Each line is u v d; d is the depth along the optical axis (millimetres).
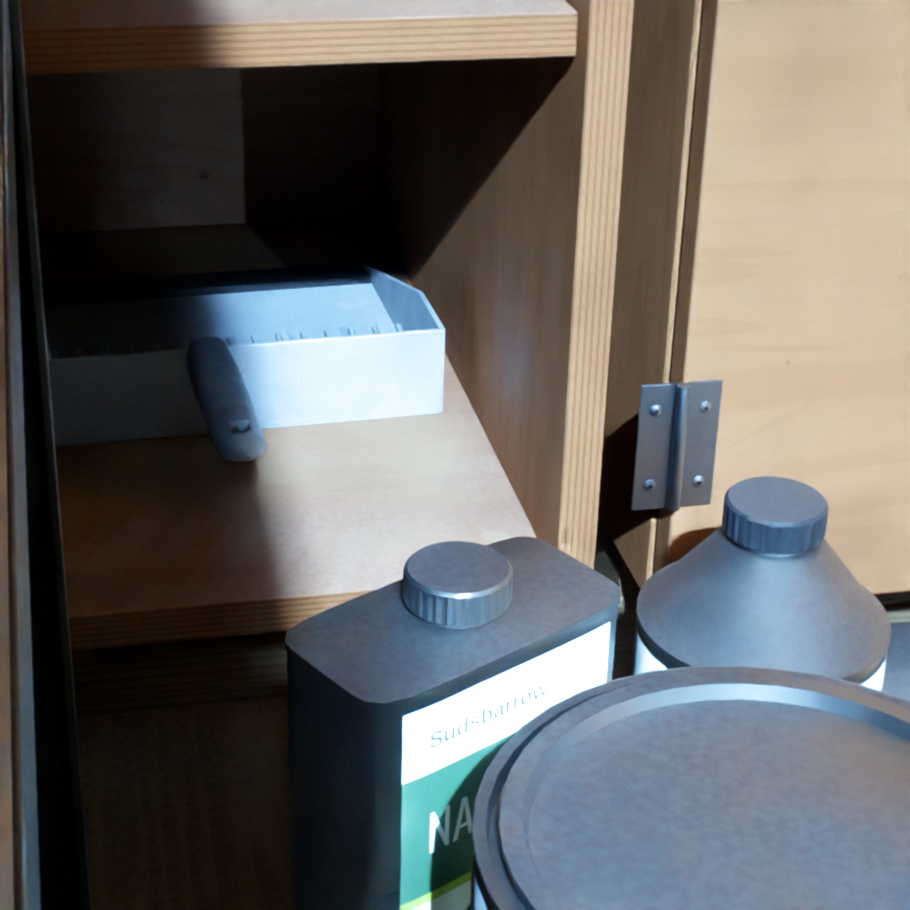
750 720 590
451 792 667
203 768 875
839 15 748
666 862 527
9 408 281
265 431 983
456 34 753
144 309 1107
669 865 526
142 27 726
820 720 591
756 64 750
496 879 517
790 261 794
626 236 868
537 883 513
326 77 1214
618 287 887
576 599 688
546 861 528
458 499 924
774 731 585
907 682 913
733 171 770
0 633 201
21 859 192
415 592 663
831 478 849
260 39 737
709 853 531
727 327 802
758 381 818
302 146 1232
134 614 829
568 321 813
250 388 973
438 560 675
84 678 898
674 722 588
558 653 677
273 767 877
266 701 923
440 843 674
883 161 782
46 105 1185
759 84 755
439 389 999
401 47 750
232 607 838
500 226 923
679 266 807
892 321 818
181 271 1170
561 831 540
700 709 594
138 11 743
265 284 1137
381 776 645
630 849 532
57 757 735
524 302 887
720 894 516
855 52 757
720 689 599
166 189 1226
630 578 937
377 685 638
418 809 659
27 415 667
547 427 862
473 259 987
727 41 743
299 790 683
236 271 1170
